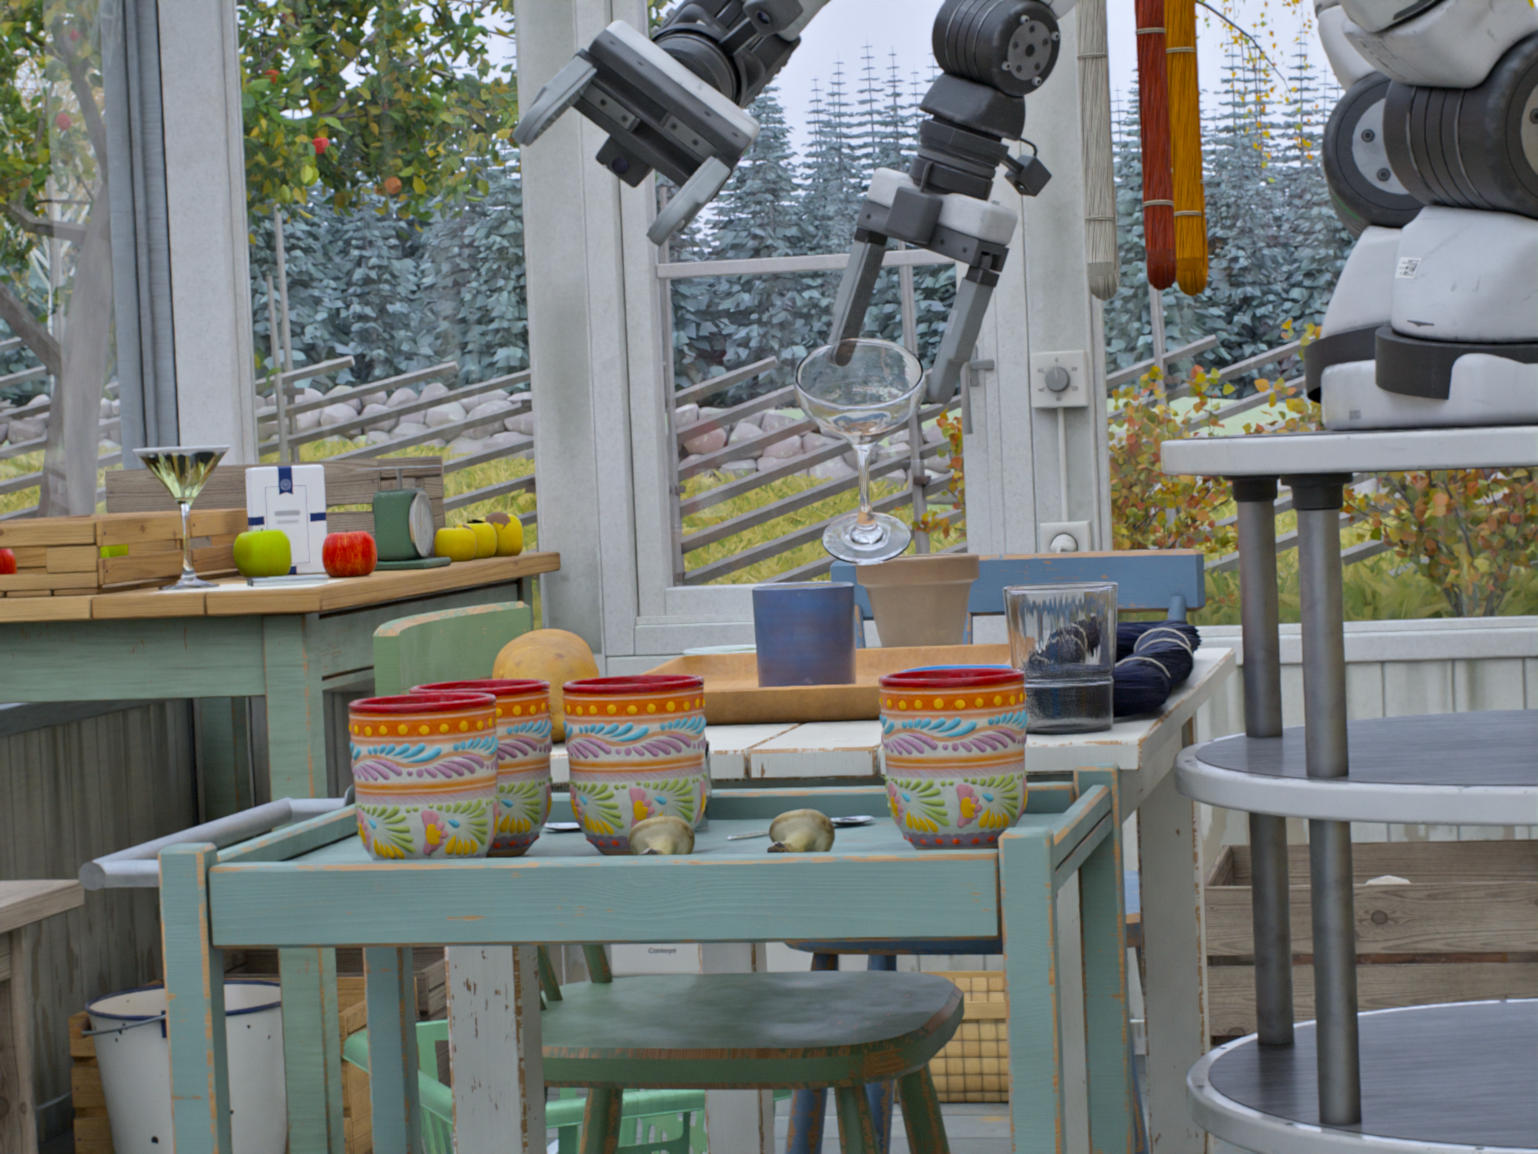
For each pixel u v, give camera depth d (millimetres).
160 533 4254
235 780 5036
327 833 2195
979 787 1979
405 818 1962
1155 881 3073
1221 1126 2304
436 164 12998
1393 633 4786
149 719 5021
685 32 2088
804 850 1978
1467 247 2182
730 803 2248
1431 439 2120
